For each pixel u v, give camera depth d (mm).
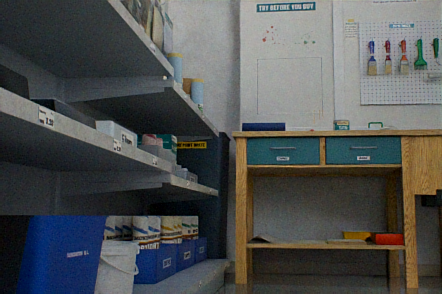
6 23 1411
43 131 1005
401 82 3514
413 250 2948
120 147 1319
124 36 1507
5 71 958
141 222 1943
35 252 1148
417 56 3525
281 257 3603
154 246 2132
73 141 1140
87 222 1345
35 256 1148
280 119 3590
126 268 1564
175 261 2192
